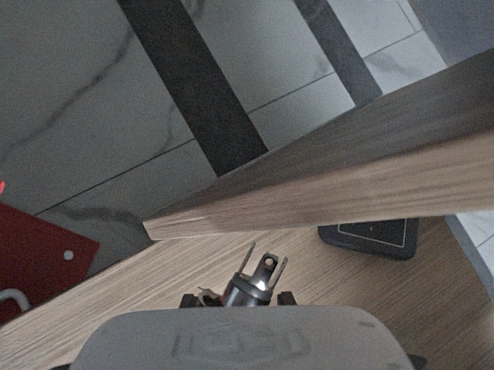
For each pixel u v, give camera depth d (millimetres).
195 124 1375
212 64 1428
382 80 1572
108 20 1374
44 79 1293
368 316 194
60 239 1206
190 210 377
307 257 579
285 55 1499
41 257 1186
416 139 171
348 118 507
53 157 1256
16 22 1306
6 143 1233
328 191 210
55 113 1281
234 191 324
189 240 547
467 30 1706
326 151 285
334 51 1548
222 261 552
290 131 1448
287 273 569
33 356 483
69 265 1199
